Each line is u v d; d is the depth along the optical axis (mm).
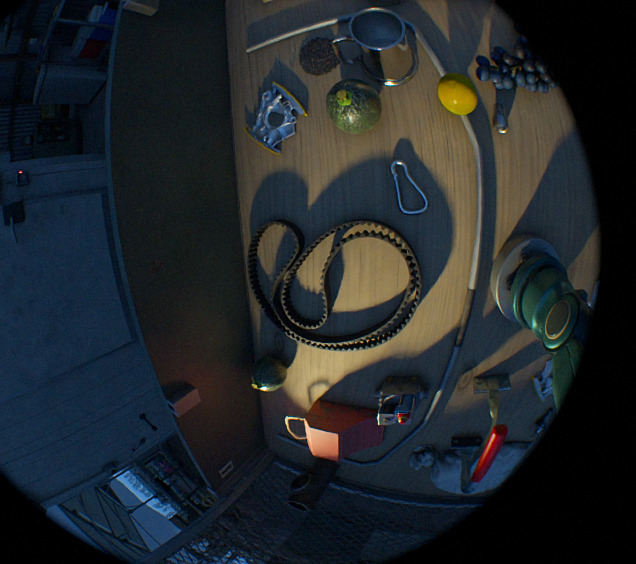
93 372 1349
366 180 407
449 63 249
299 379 604
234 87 517
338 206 450
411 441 429
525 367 245
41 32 1032
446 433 367
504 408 270
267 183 530
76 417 1166
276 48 428
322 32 362
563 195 171
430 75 280
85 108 2513
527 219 236
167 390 435
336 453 454
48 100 1816
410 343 412
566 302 100
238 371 626
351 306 478
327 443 464
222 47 485
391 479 476
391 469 473
